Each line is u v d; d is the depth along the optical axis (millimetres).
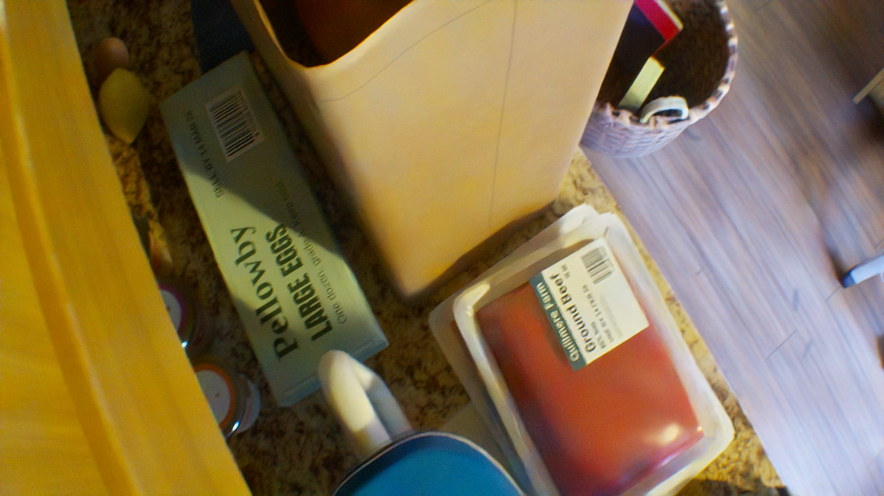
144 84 643
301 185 531
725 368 1439
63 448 90
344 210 597
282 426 544
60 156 135
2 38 125
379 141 249
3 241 102
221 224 522
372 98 220
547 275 471
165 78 644
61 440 91
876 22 1712
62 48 170
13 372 86
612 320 461
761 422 1399
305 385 486
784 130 1606
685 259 1515
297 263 511
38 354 97
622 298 465
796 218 1537
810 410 1399
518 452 466
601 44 318
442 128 285
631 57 1579
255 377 556
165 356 144
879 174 1566
